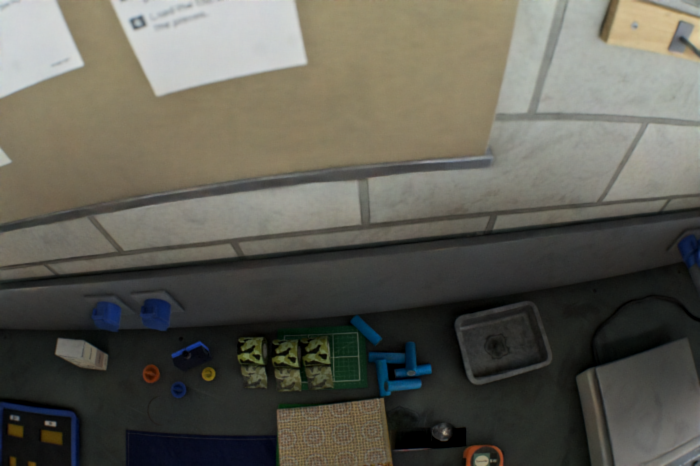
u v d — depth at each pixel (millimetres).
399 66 352
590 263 756
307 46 326
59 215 473
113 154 403
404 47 334
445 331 815
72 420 704
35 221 476
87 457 685
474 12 302
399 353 781
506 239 643
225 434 725
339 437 702
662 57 339
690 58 314
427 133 430
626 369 637
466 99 390
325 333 827
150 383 784
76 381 784
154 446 708
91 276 656
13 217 465
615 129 449
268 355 811
